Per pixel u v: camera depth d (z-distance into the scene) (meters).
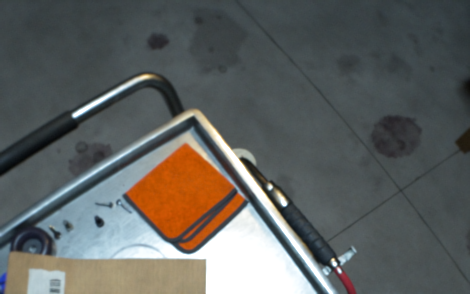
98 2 1.761
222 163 0.667
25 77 1.657
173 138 0.667
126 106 1.675
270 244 0.652
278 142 1.710
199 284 0.626
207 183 0.651
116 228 0.633
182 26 1.775
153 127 1.669
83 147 1.624
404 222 1.704
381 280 1.649
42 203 0.600
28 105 1.635
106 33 1.733
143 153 0.655
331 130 1.747
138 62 1.719
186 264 0.629
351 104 1.782
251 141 1.699
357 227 1.678
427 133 1.798
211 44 1.770
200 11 1.801
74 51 1.701
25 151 0.599
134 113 1.672
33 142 0.600
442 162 1.778
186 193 0.645
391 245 1.680
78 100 1.660
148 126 1.668
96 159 1.621
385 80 1.828
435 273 1.679
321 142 1.731
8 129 1.607
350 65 1.823
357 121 1.769
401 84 1.834
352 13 1.887
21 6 1.722
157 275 0.621
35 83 1.656
